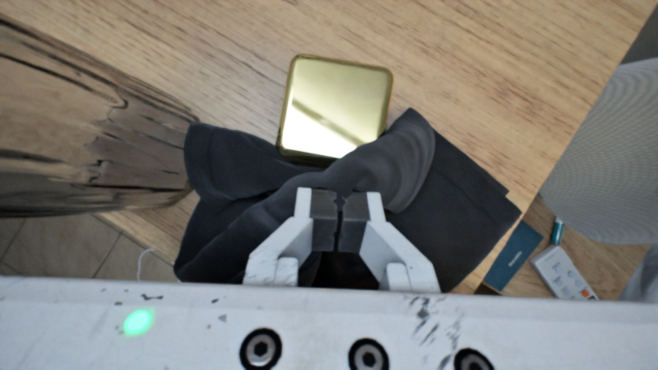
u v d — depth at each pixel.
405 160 0.135
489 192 0.191
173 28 0.202
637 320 0.068
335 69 0.149
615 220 0.286
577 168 0.293
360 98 0.149
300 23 0.200
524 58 0.196
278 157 0.178
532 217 0.539
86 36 0.204
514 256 0.518
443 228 0.188
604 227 0.304
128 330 0.056
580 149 0.288
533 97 0.196
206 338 0.057
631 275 0.534
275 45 0.201
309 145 0.149
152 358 0.053
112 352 0.054
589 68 0.195
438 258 0.182
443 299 0.068
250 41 0.201
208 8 0.202
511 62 0.196
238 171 0.160
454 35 0.197
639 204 0.256
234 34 0.201
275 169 0.156
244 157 0.158
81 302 0.060
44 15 0.205
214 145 0.161
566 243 0.537
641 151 0.241
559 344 0.062
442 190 0.193
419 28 0.198
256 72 0.201
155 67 0.203
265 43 0.201
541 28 0.196
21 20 0.205
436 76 0.198
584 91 0.195
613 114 0.264
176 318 0.059
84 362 0.052
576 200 0.306
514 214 0.188
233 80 0.201
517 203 0.196
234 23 0.201
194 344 0.056
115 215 0.203
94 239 1.071
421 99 0.198
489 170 0.196
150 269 1.065
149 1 0.203
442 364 0.057
